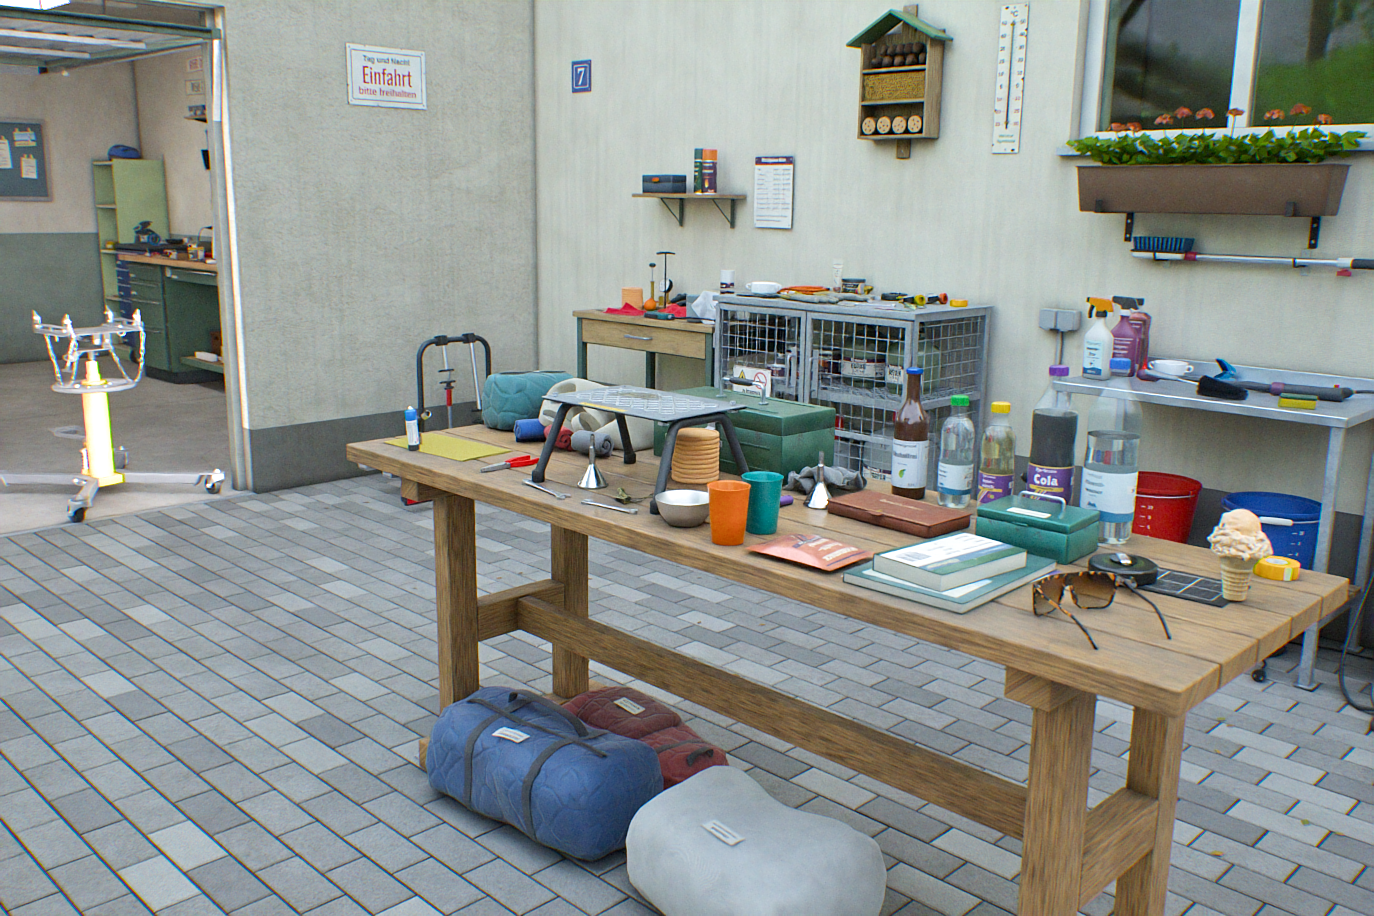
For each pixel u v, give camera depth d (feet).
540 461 8.117
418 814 8.792
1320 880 8.099
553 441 8.119
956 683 11.336
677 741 9.246
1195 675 4.949
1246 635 5.436
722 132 17.640
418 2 18.691
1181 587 6.056
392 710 10.562
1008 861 8.277
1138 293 13.562
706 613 13.155
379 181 18.705
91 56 19.413
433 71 19.072
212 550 15.186
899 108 15.386
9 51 18.652
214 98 16.950
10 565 14.481
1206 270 12.993
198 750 9.753
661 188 17.970
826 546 6.411
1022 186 14.381
